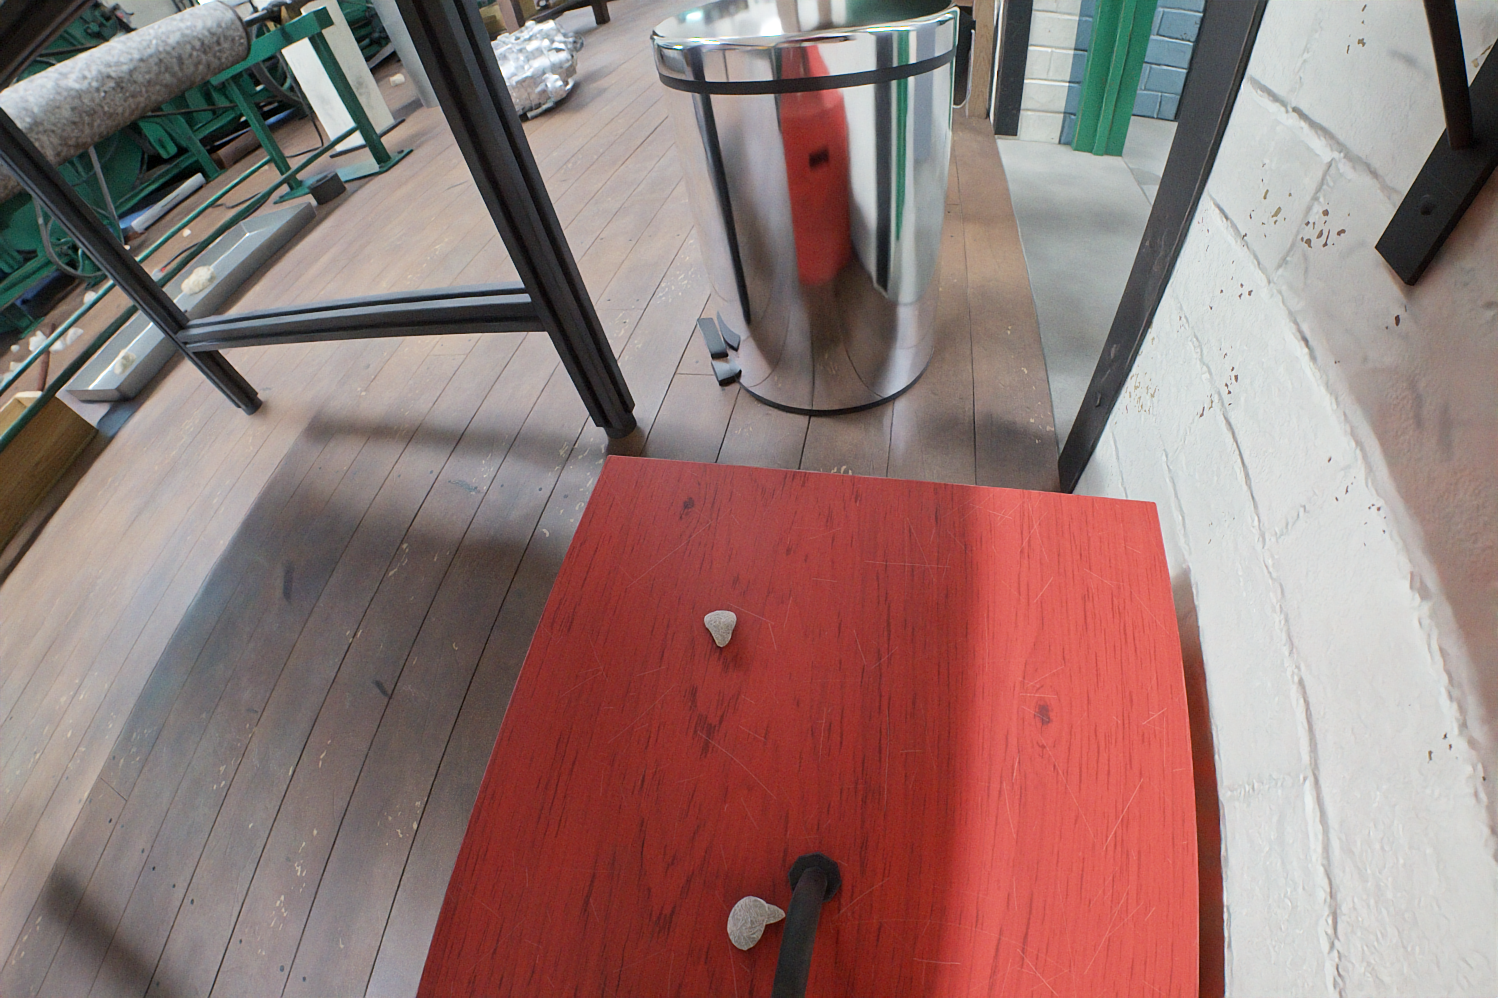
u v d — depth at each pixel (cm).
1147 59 113.3
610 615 27.7
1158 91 118.9
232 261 147.9
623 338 84.3
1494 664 10.1
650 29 248.0
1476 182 10.4
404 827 45.4
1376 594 15.3
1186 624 29.9
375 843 44.4
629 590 28.4
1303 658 18.9
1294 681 19.3
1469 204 10.9
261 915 39.5
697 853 20.8
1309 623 18.9
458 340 90.9
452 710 52.5
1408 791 12.2
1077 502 28.6
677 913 19.4
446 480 71.5
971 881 19.1
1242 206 24.8
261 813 45.8
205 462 83.0
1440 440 12.9
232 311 122.1
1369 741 14.4
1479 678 10.5
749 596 27.6
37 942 35.0
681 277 92.5
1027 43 97.7
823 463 66.2
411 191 145.9
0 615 66.8
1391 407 15.1
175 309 70.3
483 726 51.3
